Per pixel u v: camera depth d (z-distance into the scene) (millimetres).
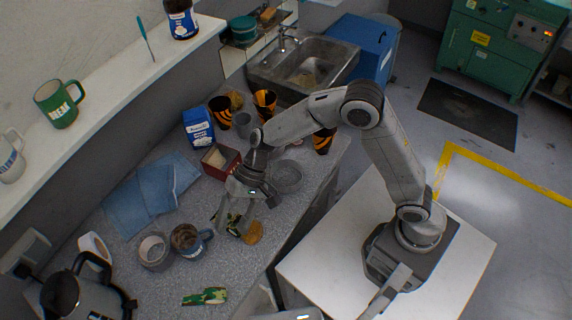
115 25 775
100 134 888
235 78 1393
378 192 1092
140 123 1020
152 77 742
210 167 973
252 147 660
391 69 2518
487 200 1892
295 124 567
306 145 1090
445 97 2500
